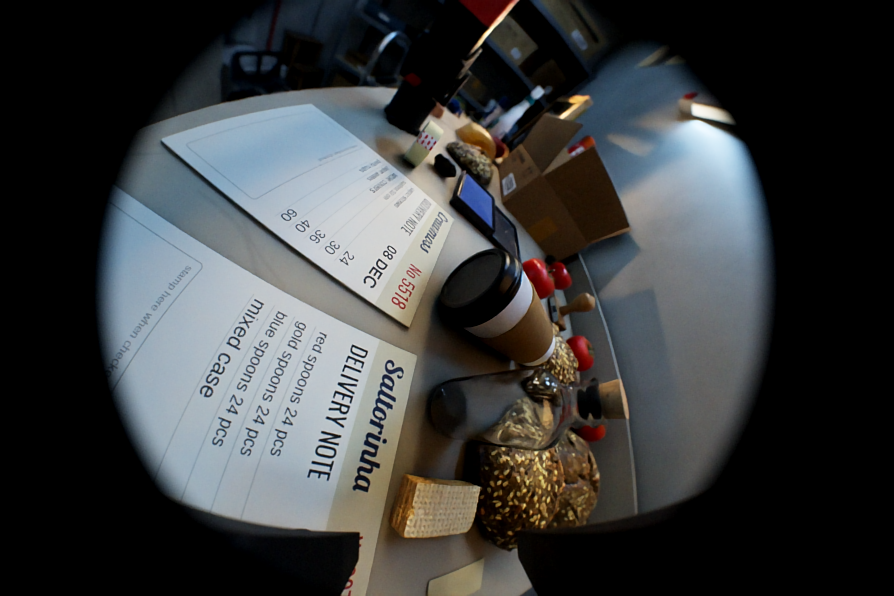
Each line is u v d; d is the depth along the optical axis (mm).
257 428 57
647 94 451
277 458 57
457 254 200
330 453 70
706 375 159
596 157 257
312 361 83
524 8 796
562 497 127
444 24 119
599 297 373
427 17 1015
